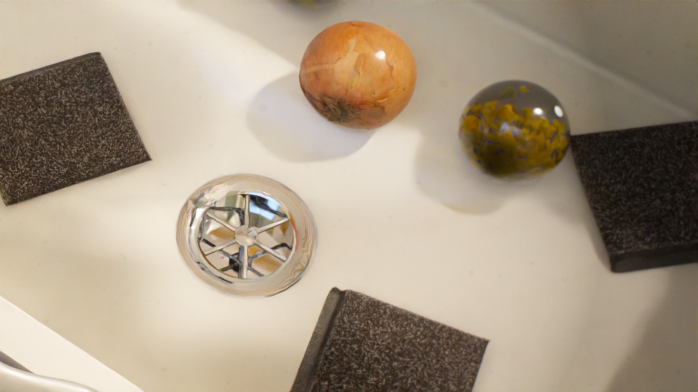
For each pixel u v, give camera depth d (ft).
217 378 2.497
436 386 2.446
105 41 2.892
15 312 1.741
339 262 2.625
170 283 2.596
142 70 2.855
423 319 2.522
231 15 2.933
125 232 2.653
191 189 2.705
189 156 2.746
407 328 2.501
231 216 2.761
